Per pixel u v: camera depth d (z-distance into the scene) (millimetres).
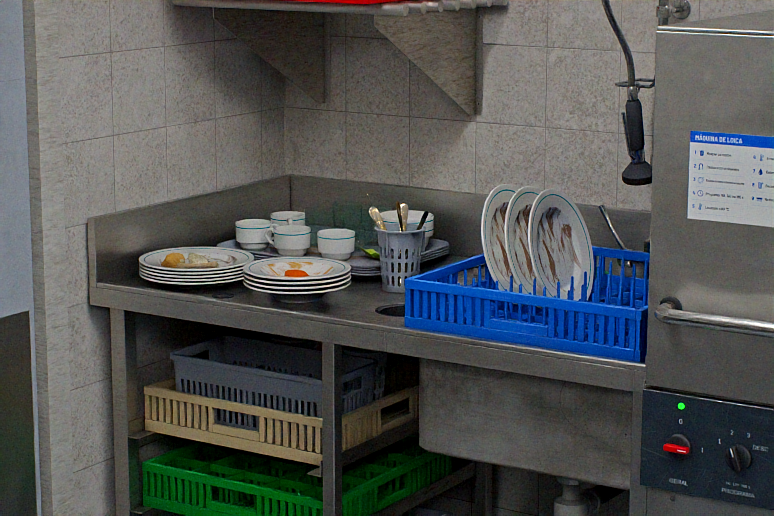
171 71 4089
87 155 3883
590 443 3389
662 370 3169
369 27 4300
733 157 3032
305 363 4030
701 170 3067
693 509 3198
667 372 3165
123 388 3950
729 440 3125
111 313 3932
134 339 3952
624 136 3989
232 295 3819
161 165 4095
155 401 3978
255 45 4140
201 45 4170
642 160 3744
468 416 3525
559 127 4072
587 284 3667
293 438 3787
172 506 3981
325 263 3855
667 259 3129
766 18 3260
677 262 3120
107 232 3915
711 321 3025
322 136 4425
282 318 3645
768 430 3083
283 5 3858
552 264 3593
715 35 3014
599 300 3677
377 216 3869
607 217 3933
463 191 4235
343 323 3565
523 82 4102
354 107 4361
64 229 3837
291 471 4044
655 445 3204
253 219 4238
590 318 3313
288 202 4472
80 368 3938
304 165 4468
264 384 3858
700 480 3168
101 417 4014
